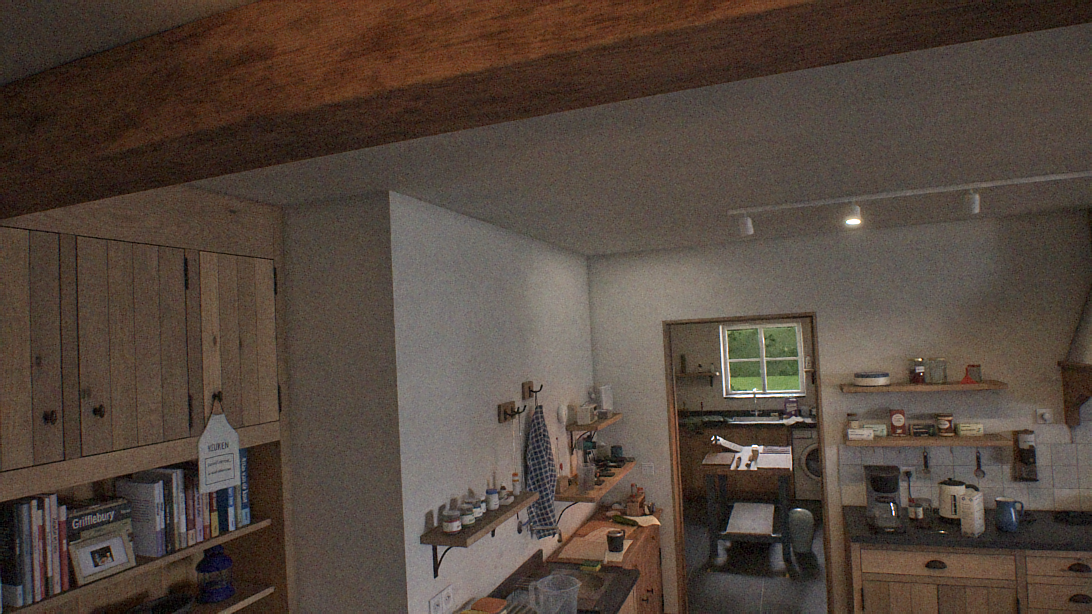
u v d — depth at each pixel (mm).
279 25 1000
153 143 1098
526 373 3479
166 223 2043
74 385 1738
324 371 2450
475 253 2996
